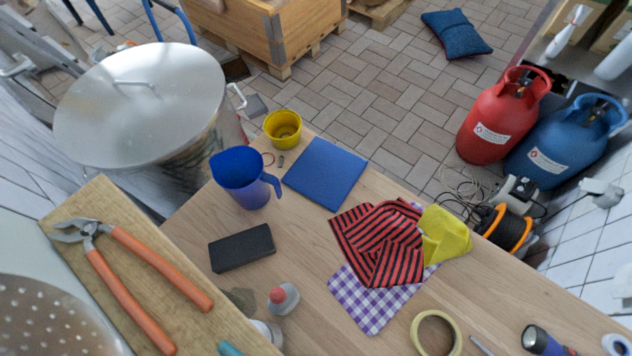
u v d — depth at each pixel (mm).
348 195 765
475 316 612
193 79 838
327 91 2161
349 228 717
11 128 850
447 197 1695
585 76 1374
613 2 1651
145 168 748
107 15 2780
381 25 2421
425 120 1987
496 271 655
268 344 301
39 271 296
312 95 2146
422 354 558
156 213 1716
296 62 2335
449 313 617
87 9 2846
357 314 621
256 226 694
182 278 327
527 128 1437
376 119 2008
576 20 1279
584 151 1300
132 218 378
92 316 228
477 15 2545
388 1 2459
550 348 541
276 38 1898
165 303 324
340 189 762
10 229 320
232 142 936
